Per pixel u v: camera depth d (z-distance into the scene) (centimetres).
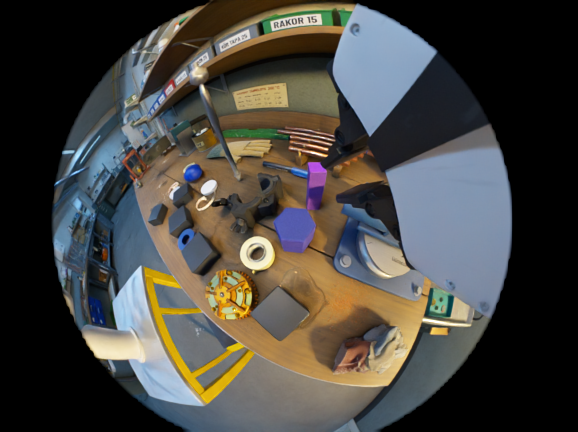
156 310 18.9
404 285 14.7
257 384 50.9
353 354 10.3
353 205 9.9
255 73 27.1
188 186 31.2
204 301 18.4
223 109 47.2
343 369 9.4
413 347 38.0
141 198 40.5
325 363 11.6
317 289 18.4
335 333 14.3
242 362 29.4
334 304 16.7
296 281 19.4
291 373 57.6
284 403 35.6
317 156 28.7
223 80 31.1
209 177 35.6
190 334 76.1
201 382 43.7
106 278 80.6
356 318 14.9
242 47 9.0
